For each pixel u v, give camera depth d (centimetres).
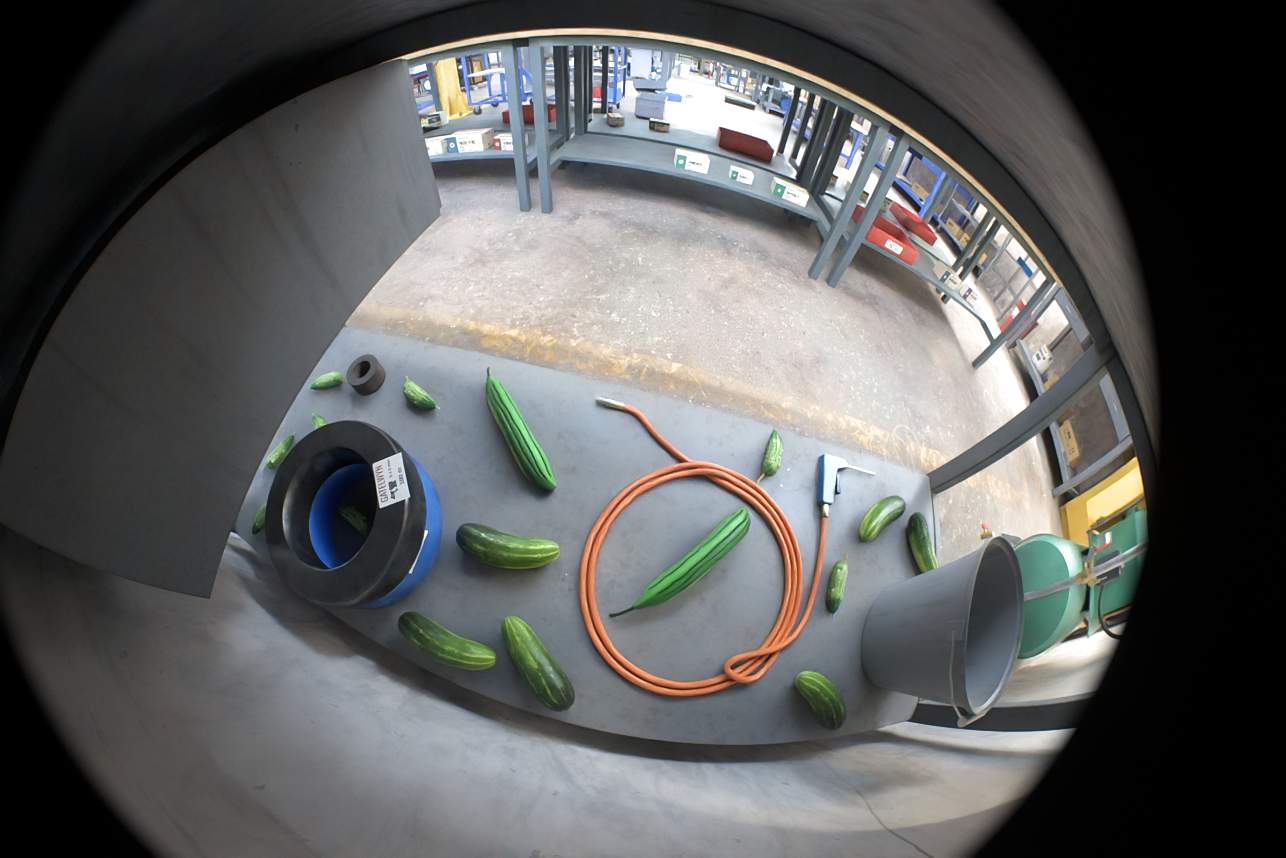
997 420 75.8
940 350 96.1
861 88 11.7
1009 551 18.7
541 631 45.7
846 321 101.0
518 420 57.5
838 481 52.8
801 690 34.4
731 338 95.4
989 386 85.8
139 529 10.5
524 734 38.6
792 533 49.7
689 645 43.4
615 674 42.0
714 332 96.6
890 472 54.1
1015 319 56.6
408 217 35.2
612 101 223.6
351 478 55.6
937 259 105.6
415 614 43.3
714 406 84.2
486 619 46.7
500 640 45.0
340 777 14.2
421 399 62.8
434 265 116.9
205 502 17.5
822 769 24.7
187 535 15.4
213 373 17.3
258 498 55.5
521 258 115.7
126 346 9.0
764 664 40.2
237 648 22.8
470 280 110.8
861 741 30.7
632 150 124.5
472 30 17.7
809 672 35.6
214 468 18.5
